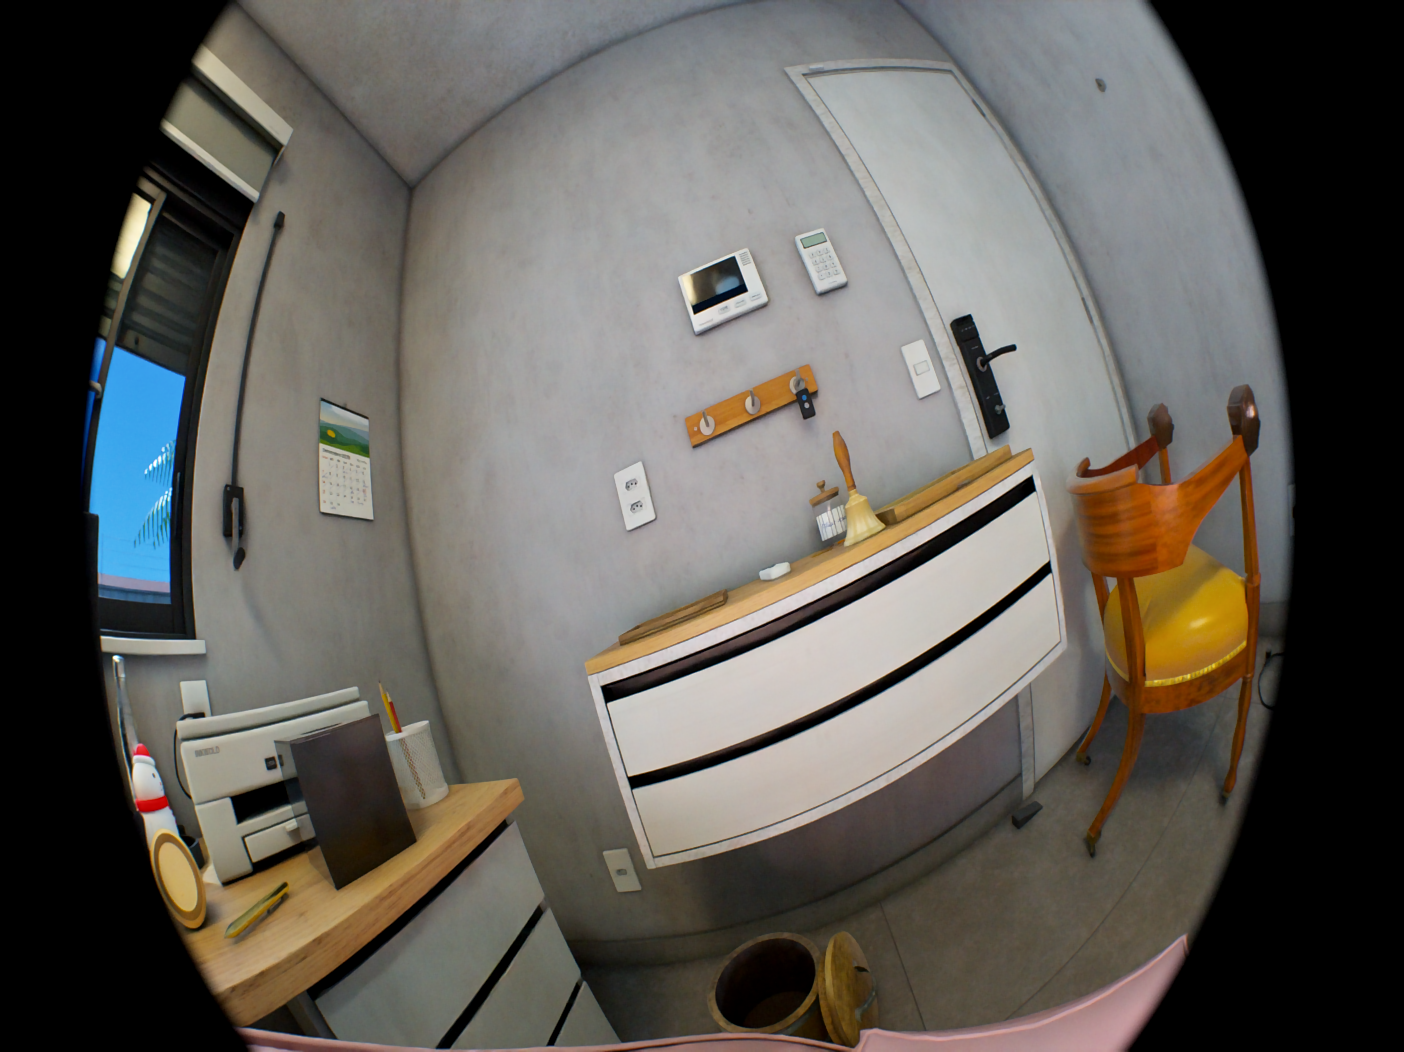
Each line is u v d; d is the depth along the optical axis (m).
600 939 0.857
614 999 0.698
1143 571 0.323
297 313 0.635
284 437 0.589
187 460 0.262
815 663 0.548
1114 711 0.600
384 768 0.297
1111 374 0.717
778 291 0.934
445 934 0.249
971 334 0.813
